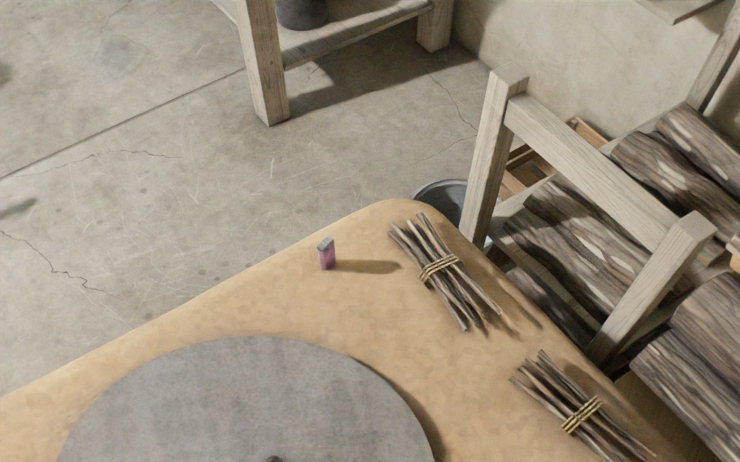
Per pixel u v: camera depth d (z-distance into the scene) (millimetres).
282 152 2165
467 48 2404
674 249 935
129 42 2427
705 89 1553
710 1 1397
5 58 2393
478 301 1125
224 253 1976
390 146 2178
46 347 1823
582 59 1979
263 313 1115
